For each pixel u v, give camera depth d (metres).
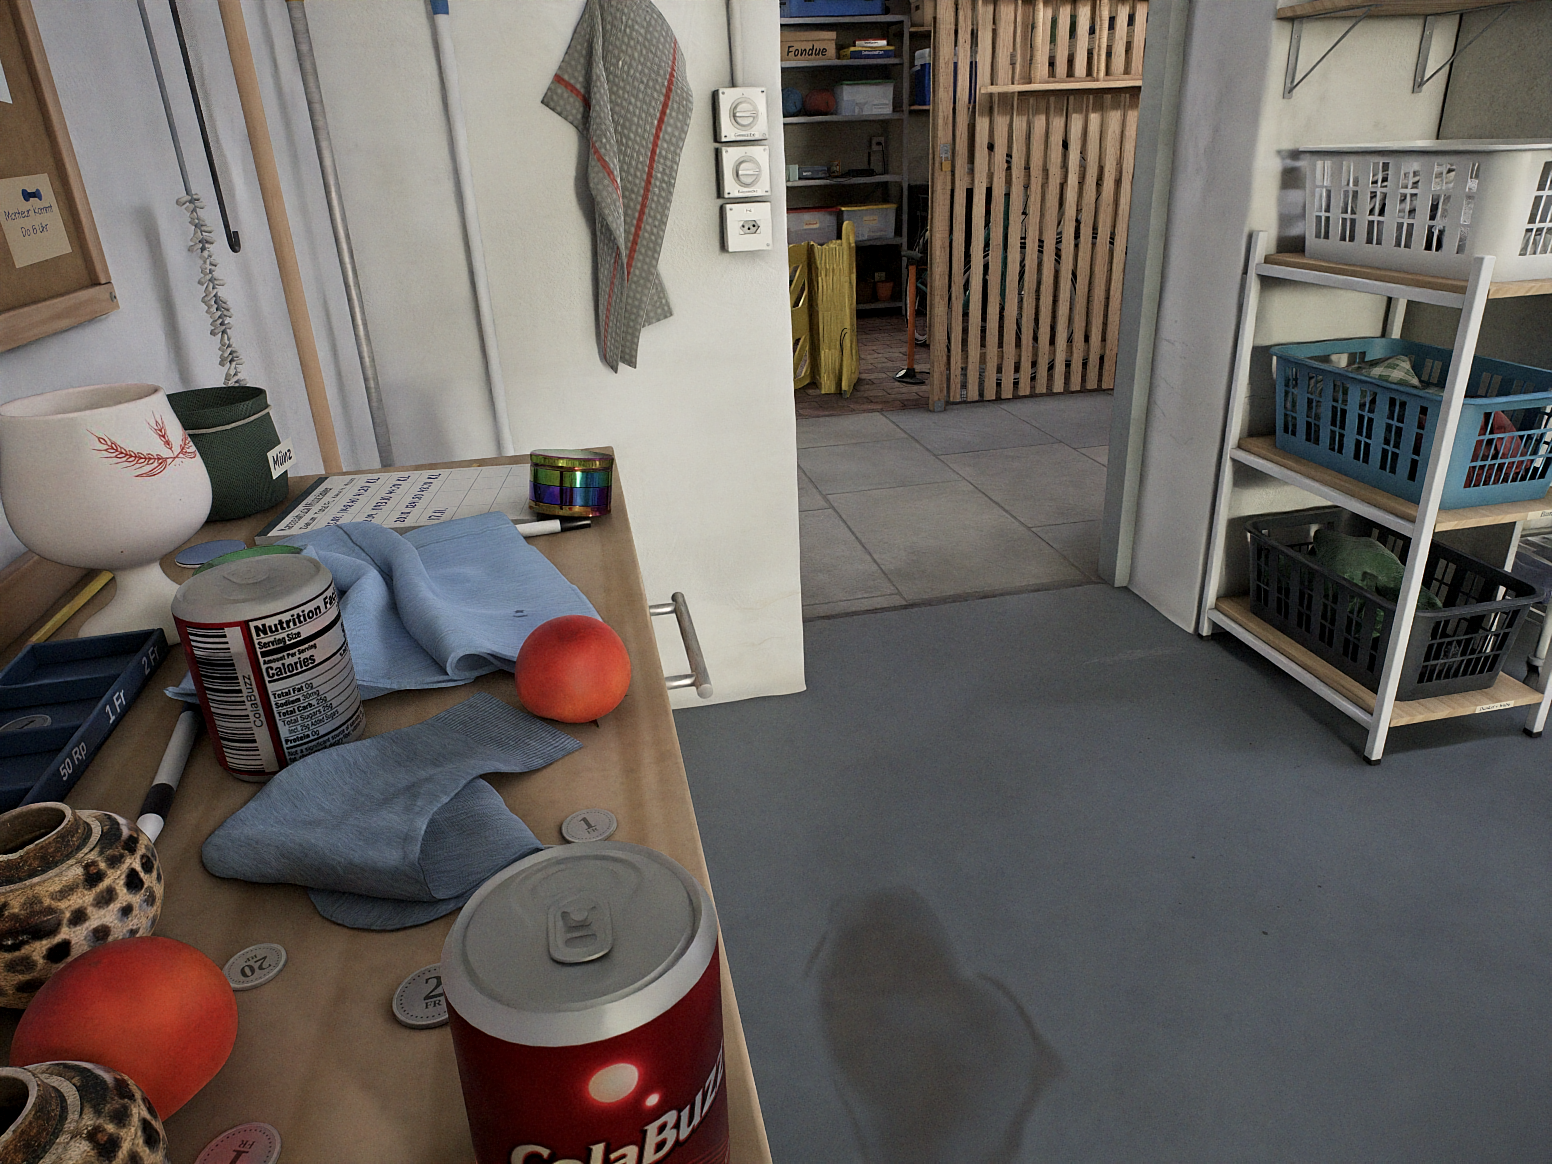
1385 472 1.912
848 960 1.551
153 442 0.568
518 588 0.649
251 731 0.452
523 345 1.907
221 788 0.464
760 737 2.143
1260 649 2.249
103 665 0.576
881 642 2.522
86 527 0.550
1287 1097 1.303
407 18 1.672
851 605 2.730
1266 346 2.234
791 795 1.949
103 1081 0.253
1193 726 2.112
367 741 0.482
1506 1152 1.222
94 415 0.542
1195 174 2.268
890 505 3.457
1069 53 5.241
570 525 0.755
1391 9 1.885
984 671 2.365
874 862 1.759
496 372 1.848
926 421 4.449
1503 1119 1.262
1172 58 2.257
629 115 1.697
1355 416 1.957
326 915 0.381
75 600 0.658
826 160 7.005
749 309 1.968
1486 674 1.992
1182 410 2.428
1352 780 1.918
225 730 0.454
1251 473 2.353
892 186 7.161
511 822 0.410
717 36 1.778
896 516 3.355
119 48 0.923
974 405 4.676
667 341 1.960
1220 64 2.140
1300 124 2.056
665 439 2.033
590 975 0.230
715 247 1.912
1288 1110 1.286
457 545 0.717
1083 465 3.776
